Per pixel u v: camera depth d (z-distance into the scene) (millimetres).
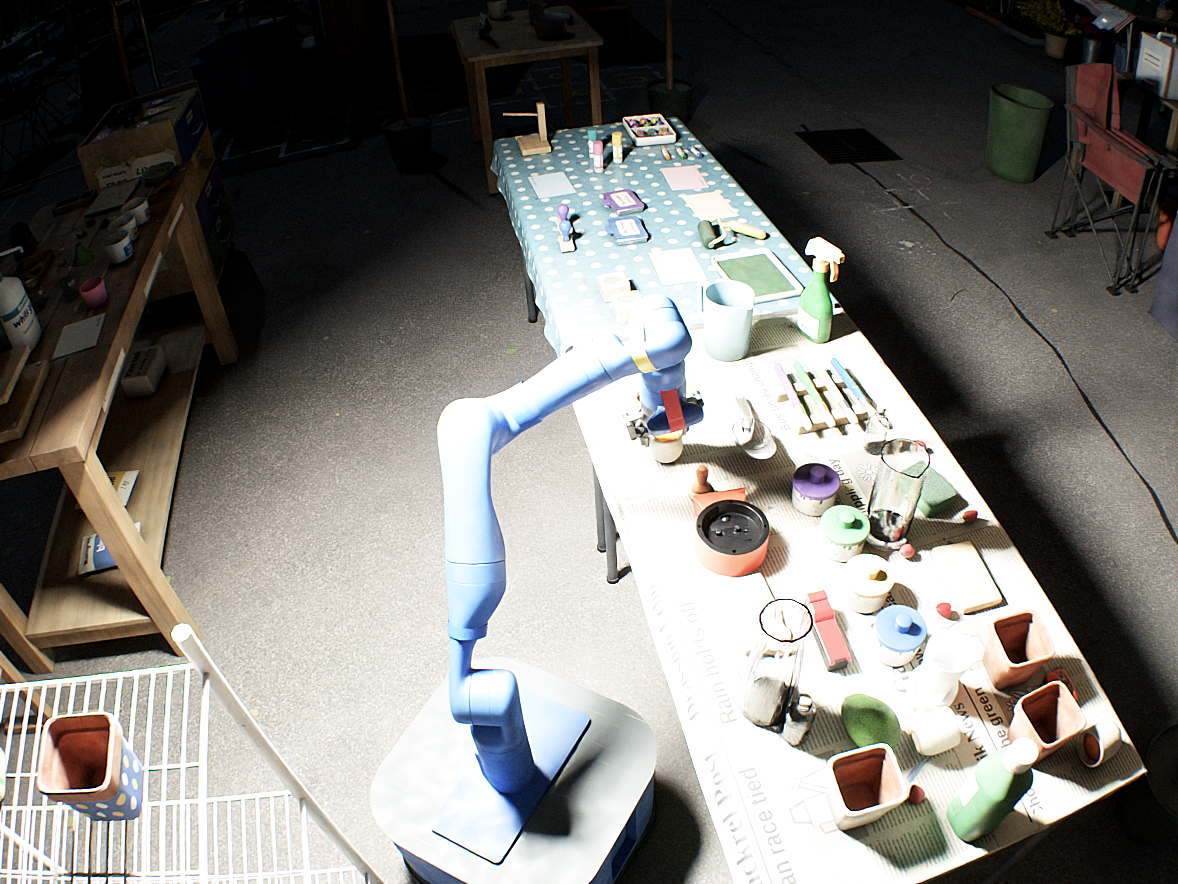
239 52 5060
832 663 1141
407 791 1473
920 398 2662
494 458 2568
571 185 2332
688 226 2123
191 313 3339
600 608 2139
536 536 2330
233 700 850
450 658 1269
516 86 5114
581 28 3637
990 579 1232
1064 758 998
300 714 1930
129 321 1888
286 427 2735
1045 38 5860
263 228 3868
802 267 1956
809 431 1529
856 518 1301
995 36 6265
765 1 6816
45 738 640
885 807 912
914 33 6112
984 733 1051
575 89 4994
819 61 5373
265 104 5423
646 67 5284
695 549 1330
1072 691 1053
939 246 3393
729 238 2069
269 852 1649
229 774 1799
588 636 2077
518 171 2434
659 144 2534
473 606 1245
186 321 3295
